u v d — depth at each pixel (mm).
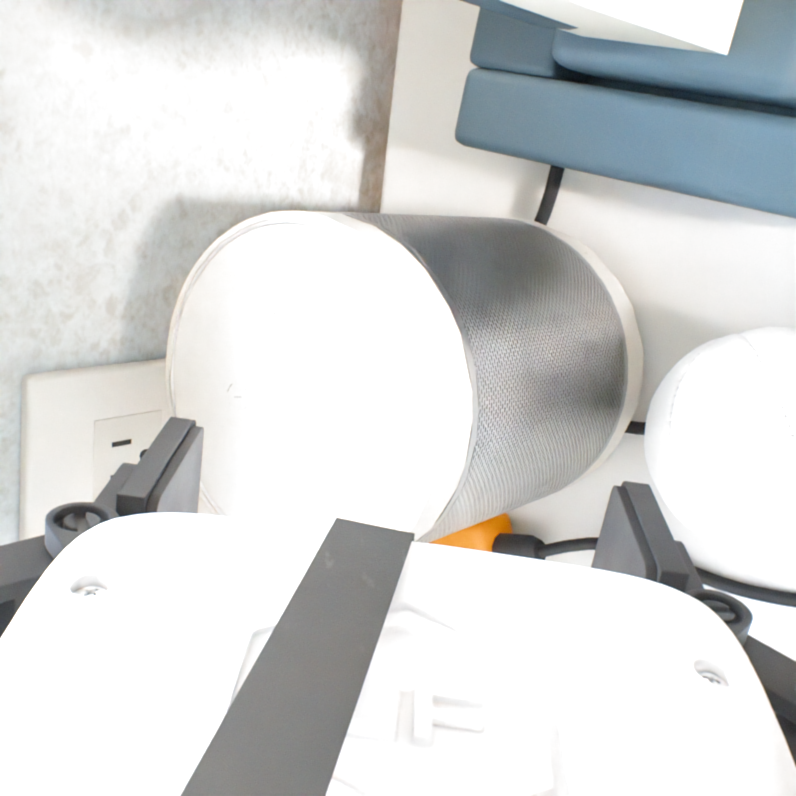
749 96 251
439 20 360
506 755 107
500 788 101
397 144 380
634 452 333
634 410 317
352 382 247
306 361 256
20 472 315
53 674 111
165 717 105
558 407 273
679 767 109
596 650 127
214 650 117
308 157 381
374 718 110
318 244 248
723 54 247
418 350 233
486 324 249
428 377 232
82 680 110
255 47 348
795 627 307
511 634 128
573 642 128
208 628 121
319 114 380
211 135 342
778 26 238
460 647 123
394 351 237
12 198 291
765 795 109
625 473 337
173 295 347
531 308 267
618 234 327
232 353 274
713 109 263
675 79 258
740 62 244
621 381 302
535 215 345
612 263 329
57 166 300
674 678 125
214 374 280
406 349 235
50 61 290
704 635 136
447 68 360
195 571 132
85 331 322
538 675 122
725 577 317
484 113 307
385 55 401
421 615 130
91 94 303
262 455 272
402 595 132
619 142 280
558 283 285
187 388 289
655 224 318
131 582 129
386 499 245
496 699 116
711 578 316
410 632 126
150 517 144
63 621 120
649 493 203
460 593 135
